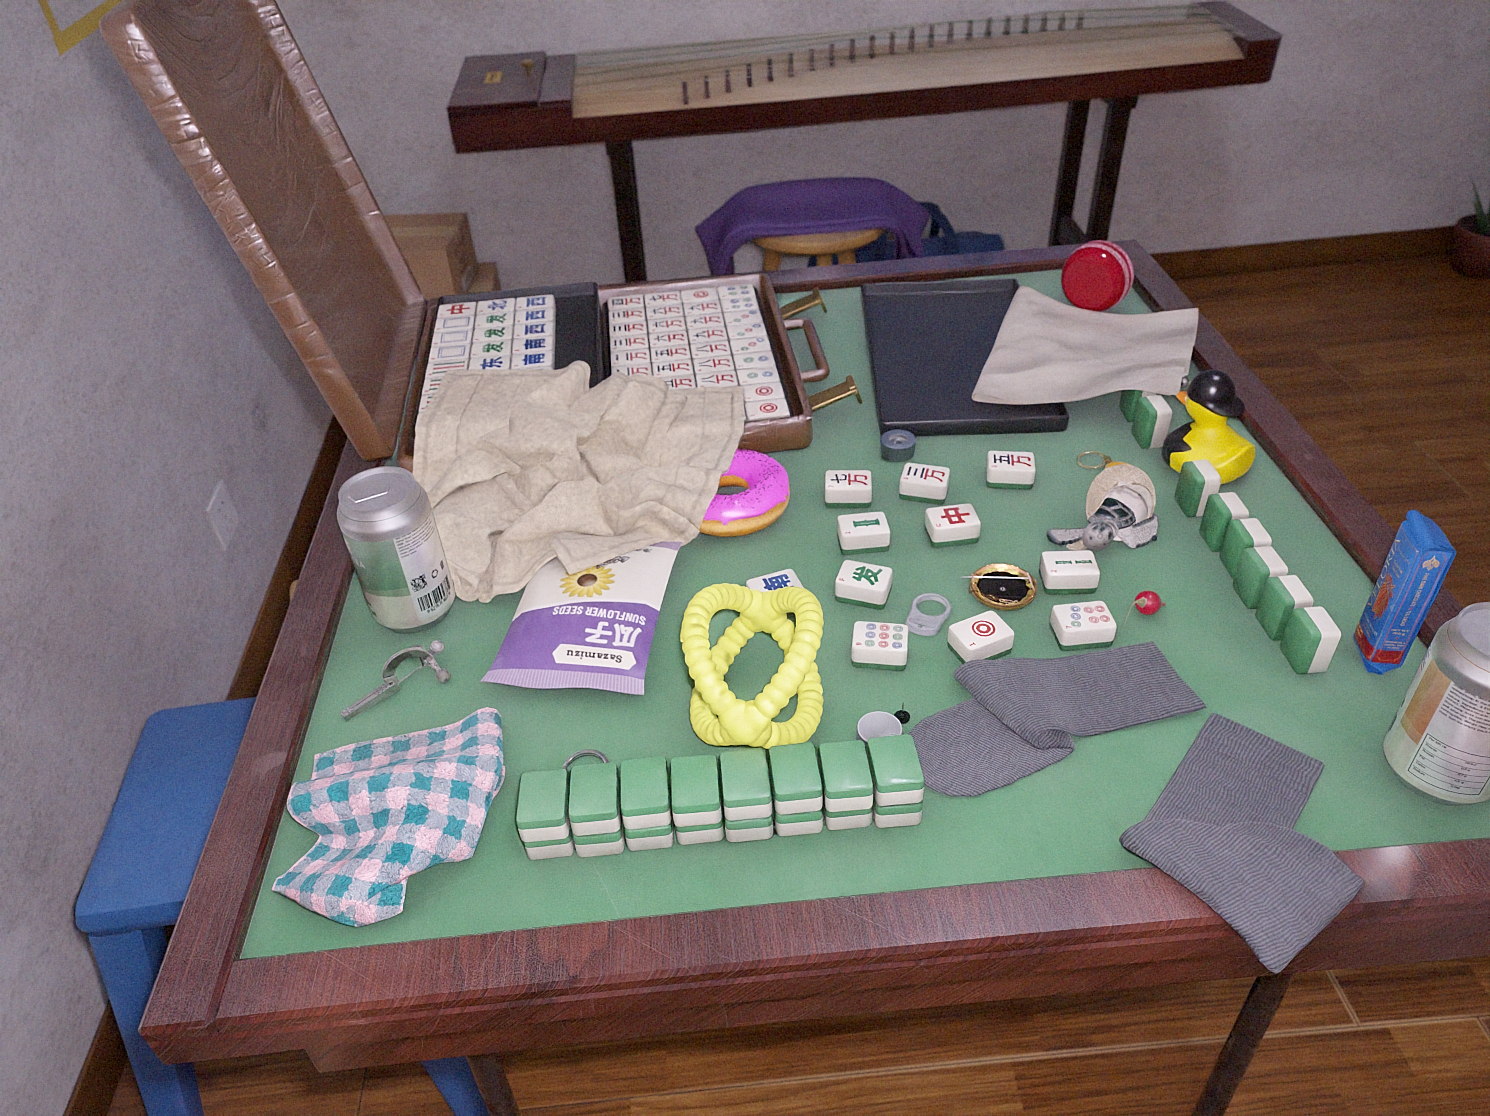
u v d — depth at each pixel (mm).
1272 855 631
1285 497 932
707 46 2291
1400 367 2488
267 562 1985
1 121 1326
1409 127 2671
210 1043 618
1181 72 2179
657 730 767
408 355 1112
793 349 1170
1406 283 2787
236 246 842
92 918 1035
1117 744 737
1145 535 890
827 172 2620
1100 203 2356
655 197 2625
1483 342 2550
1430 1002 1371
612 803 668
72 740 1346
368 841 677
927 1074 1329
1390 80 2596
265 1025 611
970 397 1071
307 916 668
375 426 957
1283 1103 1287
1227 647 801
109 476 1483
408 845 659
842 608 853
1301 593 783
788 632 784
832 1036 1370
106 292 1522
